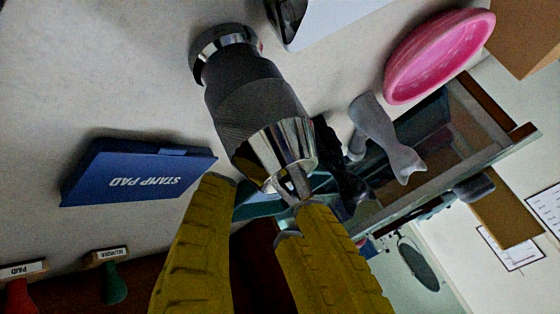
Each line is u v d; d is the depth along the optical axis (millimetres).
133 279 437
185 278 99
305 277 169
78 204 227
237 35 167
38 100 154
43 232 265
